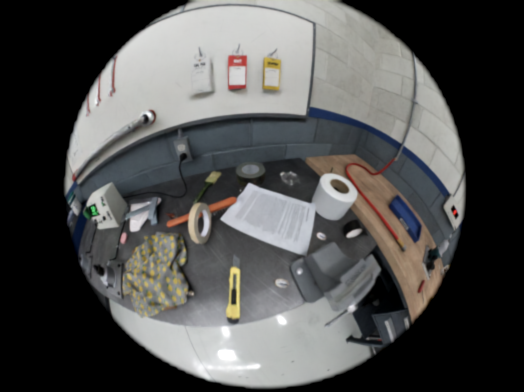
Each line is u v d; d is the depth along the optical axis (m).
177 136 0.411
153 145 0.376
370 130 0.688
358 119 0.664
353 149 0.881
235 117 0.439
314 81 0.422
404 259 0.198
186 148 0.424
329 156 0.801
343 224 0.373
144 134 0.307
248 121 0.494
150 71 0.147
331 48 0.268
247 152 0.601
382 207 0.429
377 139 0.651
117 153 0.258
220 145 0.525
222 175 0.563
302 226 0.372
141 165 0.395
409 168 0.422
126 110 0.186
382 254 0.316
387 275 0.533
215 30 0.135
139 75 0.124
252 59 0.284
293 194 0.485
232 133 0.507
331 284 0.167
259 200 0.453
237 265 0.269
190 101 0.326
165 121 0.328
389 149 0.567
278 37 0.217
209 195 0.459
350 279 0.141
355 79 0.420
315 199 0.420
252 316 0.170
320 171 0.650
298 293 0.216
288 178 0.554
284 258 0.293
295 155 0.720
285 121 0.549
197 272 0.239
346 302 0.108
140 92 0.182
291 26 0.166
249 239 0.334
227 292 0.213
